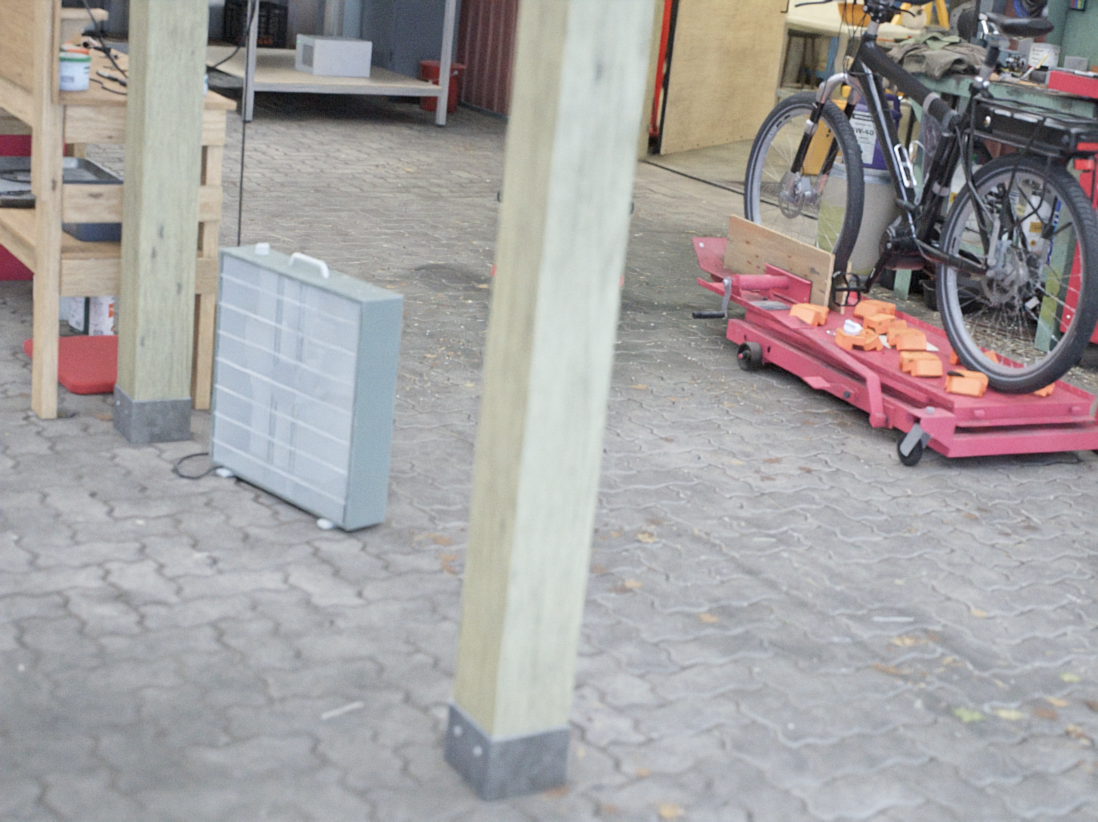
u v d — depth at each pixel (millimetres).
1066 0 6722
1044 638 3662
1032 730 3234
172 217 4119
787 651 3461
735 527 4119
